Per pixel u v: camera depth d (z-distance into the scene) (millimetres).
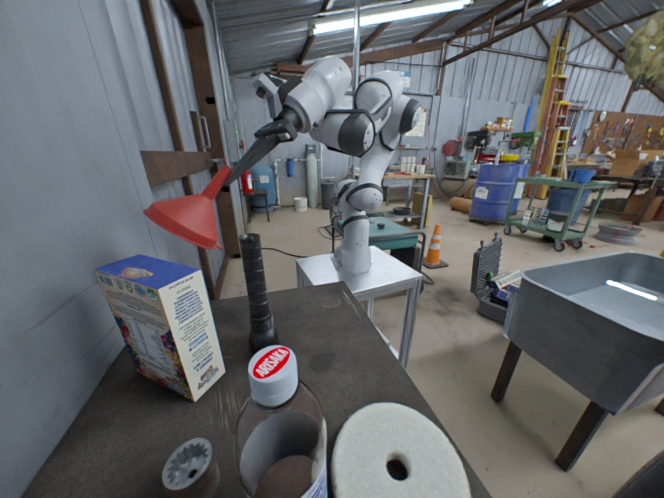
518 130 6698
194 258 1576
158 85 1294
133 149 595
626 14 5739
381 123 628
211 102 2207
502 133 6575
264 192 4267
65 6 419
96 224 434
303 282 1210
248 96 4547
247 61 4047
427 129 5875
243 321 539
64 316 346
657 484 389
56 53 387
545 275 1062
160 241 687
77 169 403
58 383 325
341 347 469
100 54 504
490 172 3854
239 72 4427
